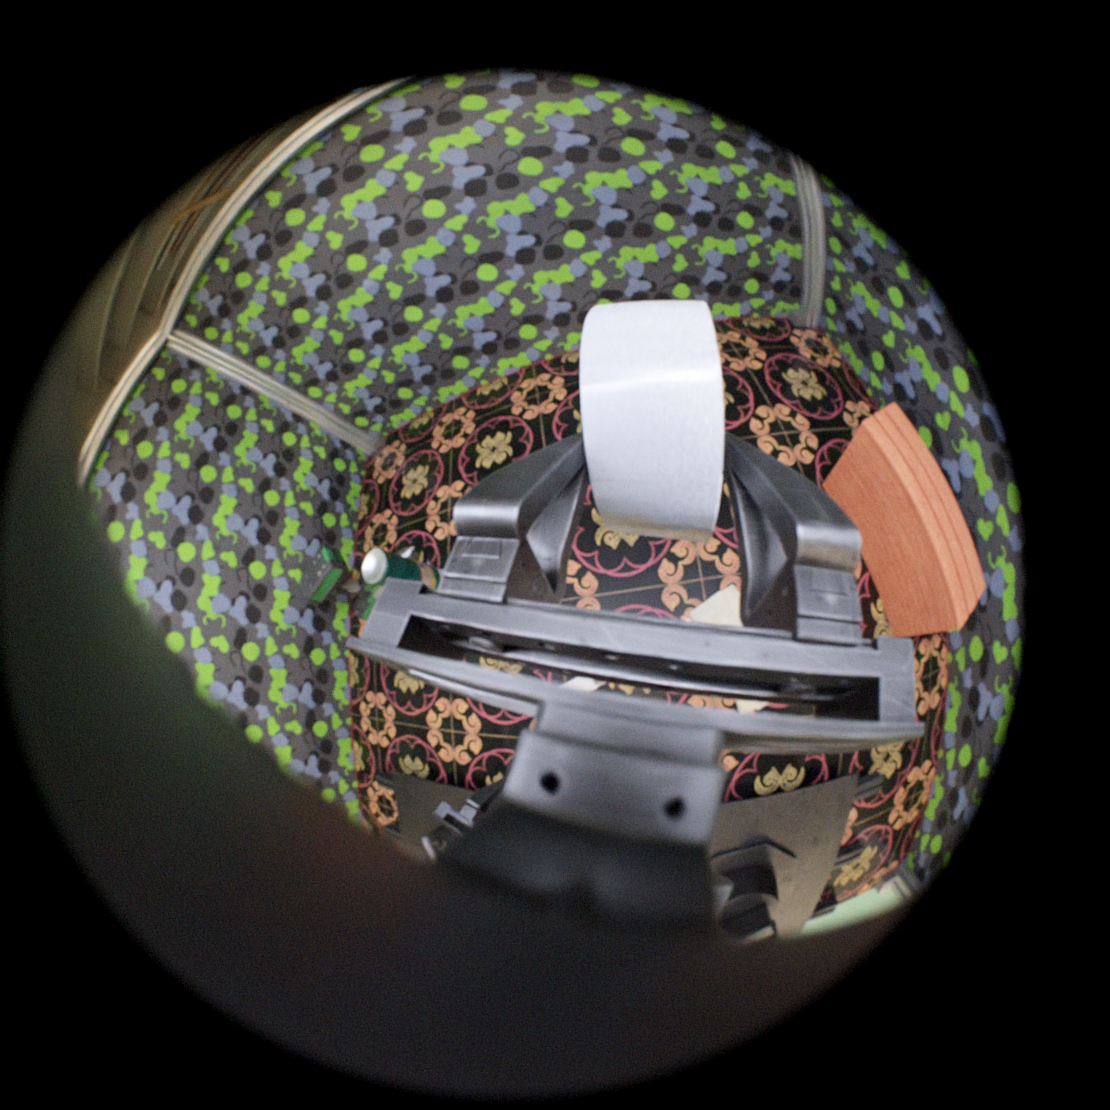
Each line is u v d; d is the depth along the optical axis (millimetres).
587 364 96
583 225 303
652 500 114
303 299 385
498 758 542
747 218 168
